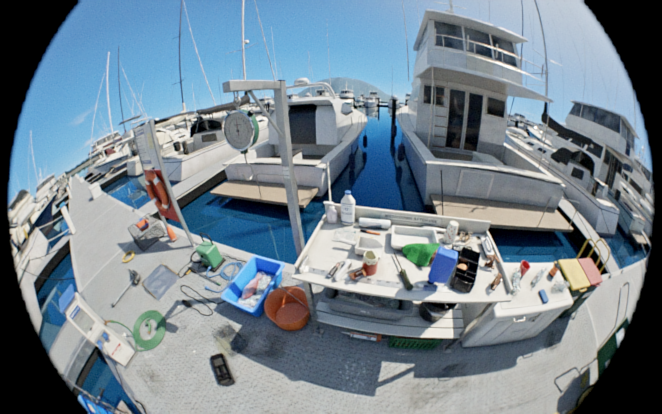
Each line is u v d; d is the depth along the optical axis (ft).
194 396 2.525
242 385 3.232
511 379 2.189
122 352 2.364
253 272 6.574
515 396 1.610
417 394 2.921
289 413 2.704
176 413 1.766
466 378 2.894
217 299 5.674
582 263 2.584
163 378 2.610
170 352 3.497
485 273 2.902
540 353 2.305
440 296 2.697
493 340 3.327
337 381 3.546
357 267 3.449
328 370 3.833
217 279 6.518
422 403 2.671
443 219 4.064
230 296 5.377
